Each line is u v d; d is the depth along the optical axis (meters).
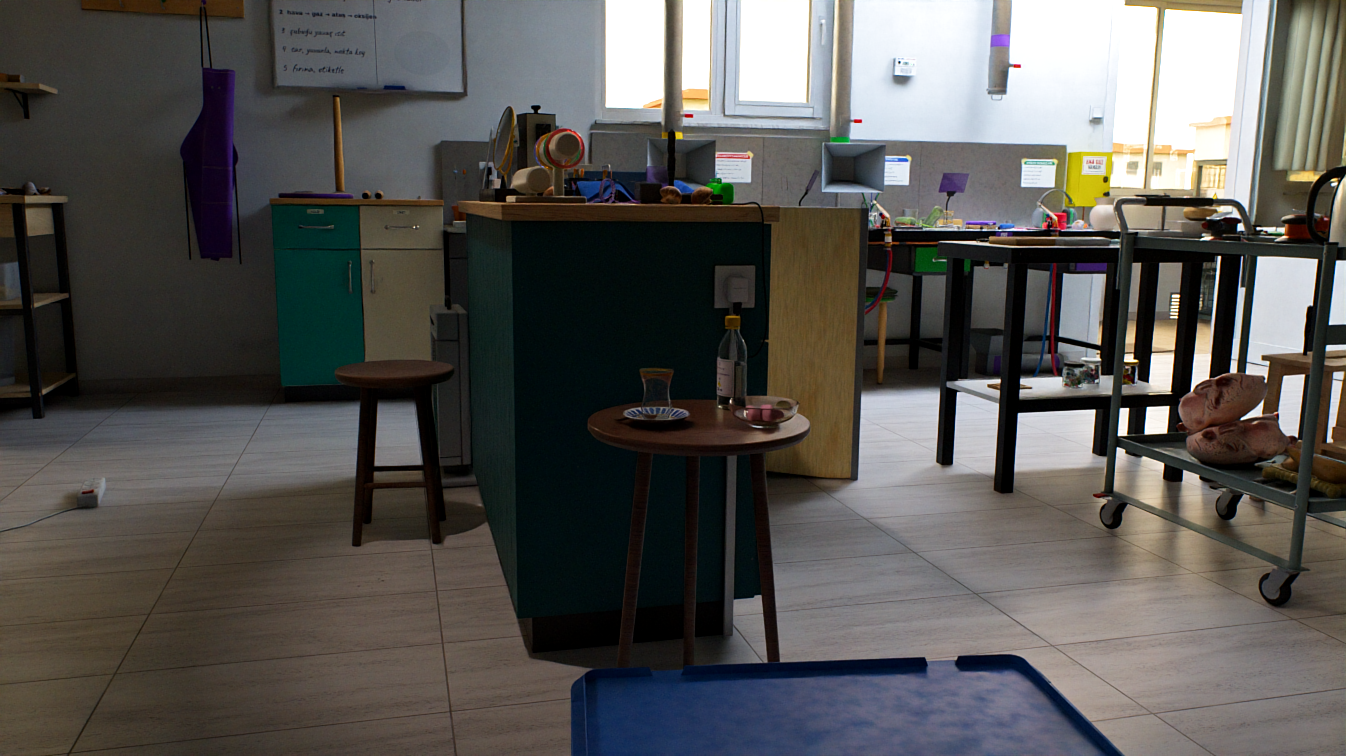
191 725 1.853
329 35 4.908
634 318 2.089
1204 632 2.305
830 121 5.512
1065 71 5.912
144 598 2.433
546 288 2.035
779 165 5.563
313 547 2.800
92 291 4.846
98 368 4.906
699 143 5.194
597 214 2.021
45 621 2.296
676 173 5.291
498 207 2.021
